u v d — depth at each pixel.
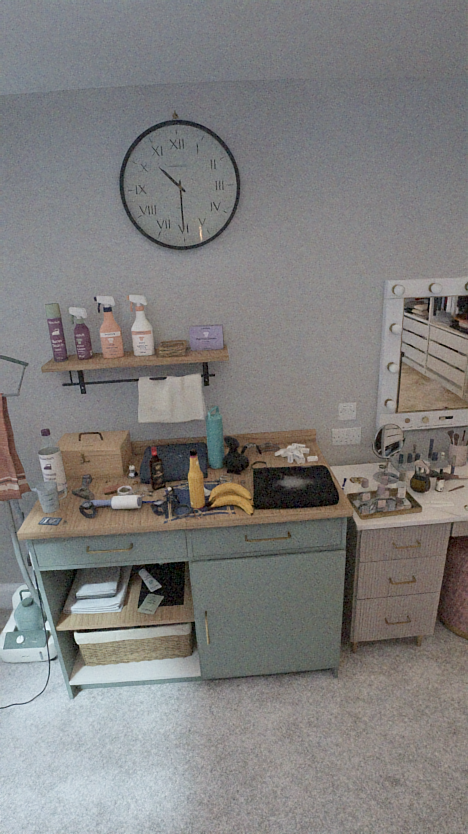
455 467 2.212
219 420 1.948
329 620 1.882
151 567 2.186
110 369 2.094
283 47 1.428
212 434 1.961
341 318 2.071
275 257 1.964
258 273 1.983
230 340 2.079
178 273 1.965
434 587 1.971
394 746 1.731
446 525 1.860
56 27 1.195
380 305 2.060
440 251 1.990
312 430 2.217
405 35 1.357
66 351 1.942
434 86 1.763
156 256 1.936
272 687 2.009
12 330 2.008
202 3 1.123
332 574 1.798
